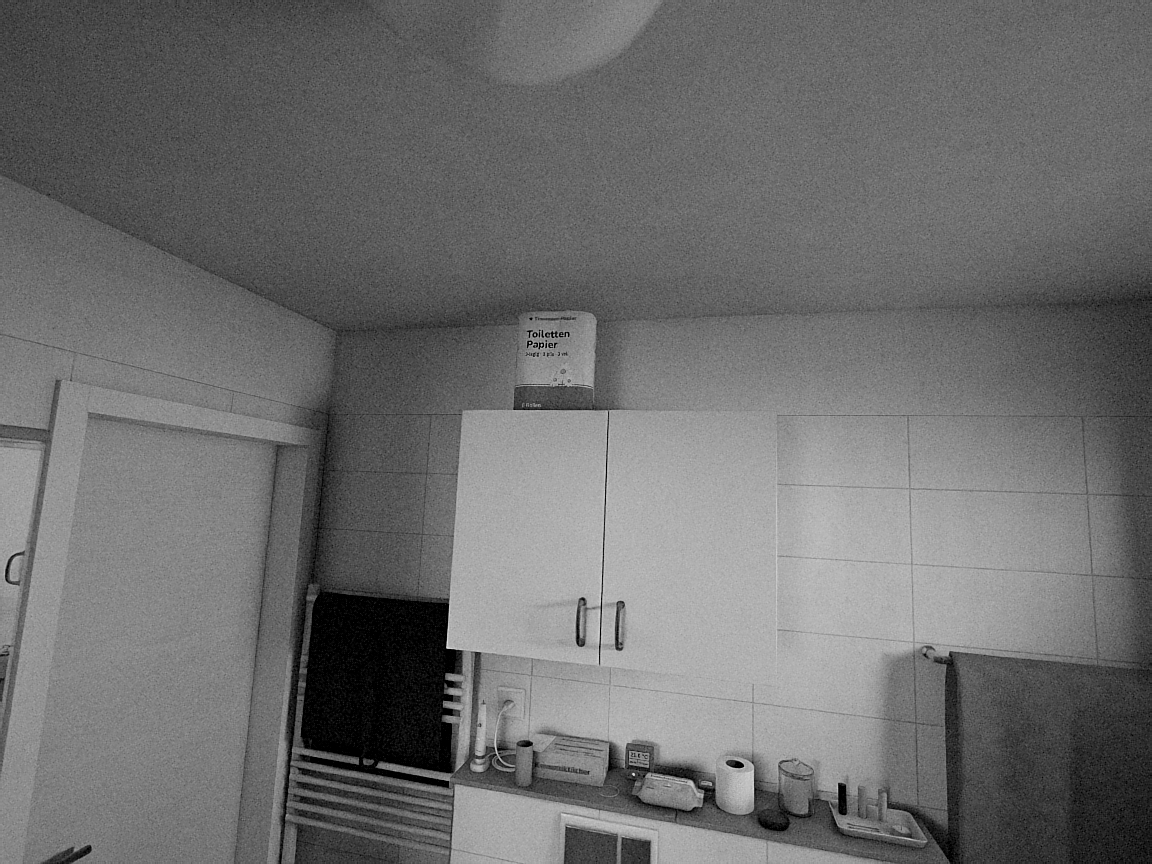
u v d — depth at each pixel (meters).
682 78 0.740
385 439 1.876
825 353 1.569
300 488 1.810
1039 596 1.376
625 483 1.337
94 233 1.204
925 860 1.199
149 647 1.440
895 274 1.313
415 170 0.975
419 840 1.678
